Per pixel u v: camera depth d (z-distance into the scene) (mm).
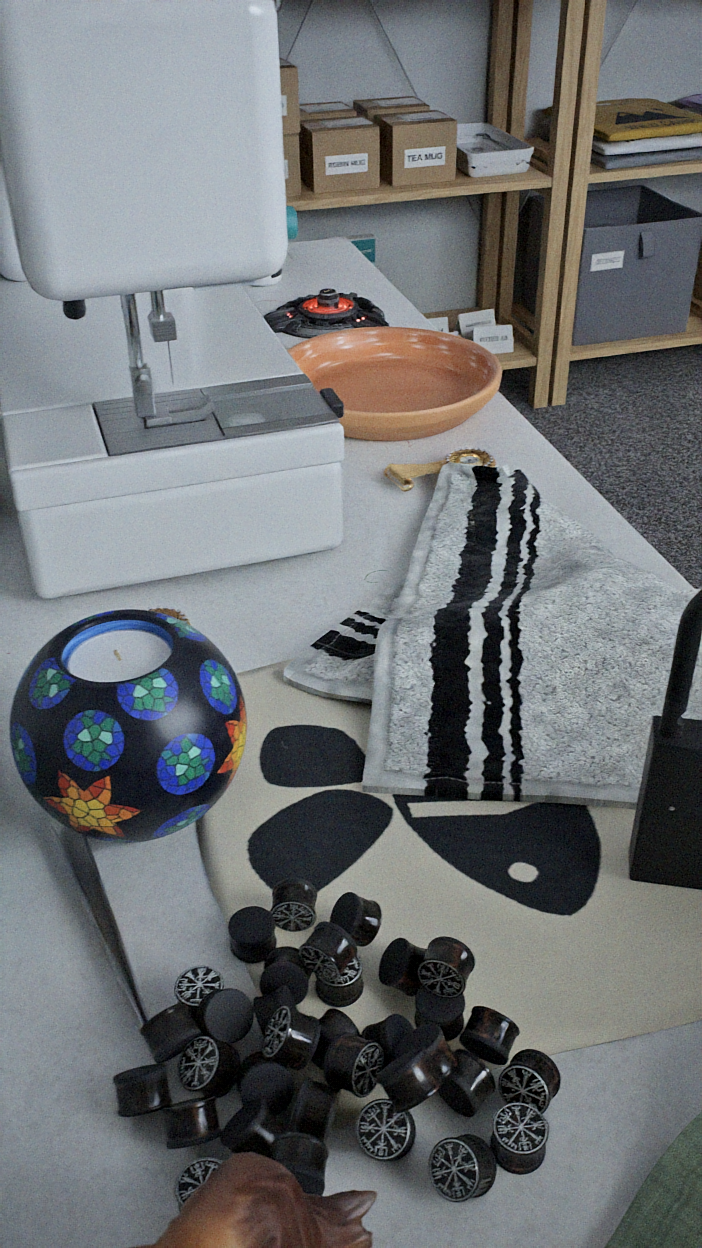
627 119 2362
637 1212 325
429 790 470
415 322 936
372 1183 338
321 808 468
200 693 416
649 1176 332
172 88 470
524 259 2774
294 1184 254
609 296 2499
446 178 2266
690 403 2571
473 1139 333
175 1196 336
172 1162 344
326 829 458
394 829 457
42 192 478
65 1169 343
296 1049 350
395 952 388
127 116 471
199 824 461
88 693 403
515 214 2645
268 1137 333
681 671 378
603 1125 352
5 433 583
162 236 502
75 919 422
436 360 839
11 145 468
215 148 488
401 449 742
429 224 2658
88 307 737
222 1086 355
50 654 421
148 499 571
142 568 591
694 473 2291
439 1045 347
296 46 2368
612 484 2259
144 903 428
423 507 678
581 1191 335
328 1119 338
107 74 460
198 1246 211
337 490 602
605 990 391
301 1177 314
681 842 416
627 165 2320
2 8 440
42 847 453
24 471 546
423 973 375
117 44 455
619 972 398
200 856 447
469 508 653
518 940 410
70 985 398
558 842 450
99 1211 333
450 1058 349
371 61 2425
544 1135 337
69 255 494
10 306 741
